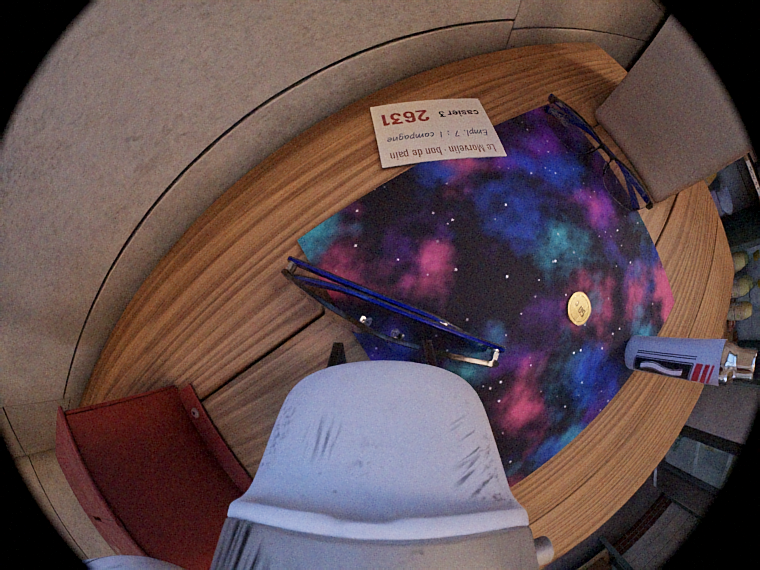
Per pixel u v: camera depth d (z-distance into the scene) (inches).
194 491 4.27
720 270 4.18
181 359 6.65
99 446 2.44
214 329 6.61
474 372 5.65
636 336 4.88
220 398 6.36
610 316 5.31
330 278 5.63
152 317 6.99
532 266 5.77
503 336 5.67
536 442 5.17
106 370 7.18
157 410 5.15
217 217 7.04
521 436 5.27
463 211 6.12
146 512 2.36
